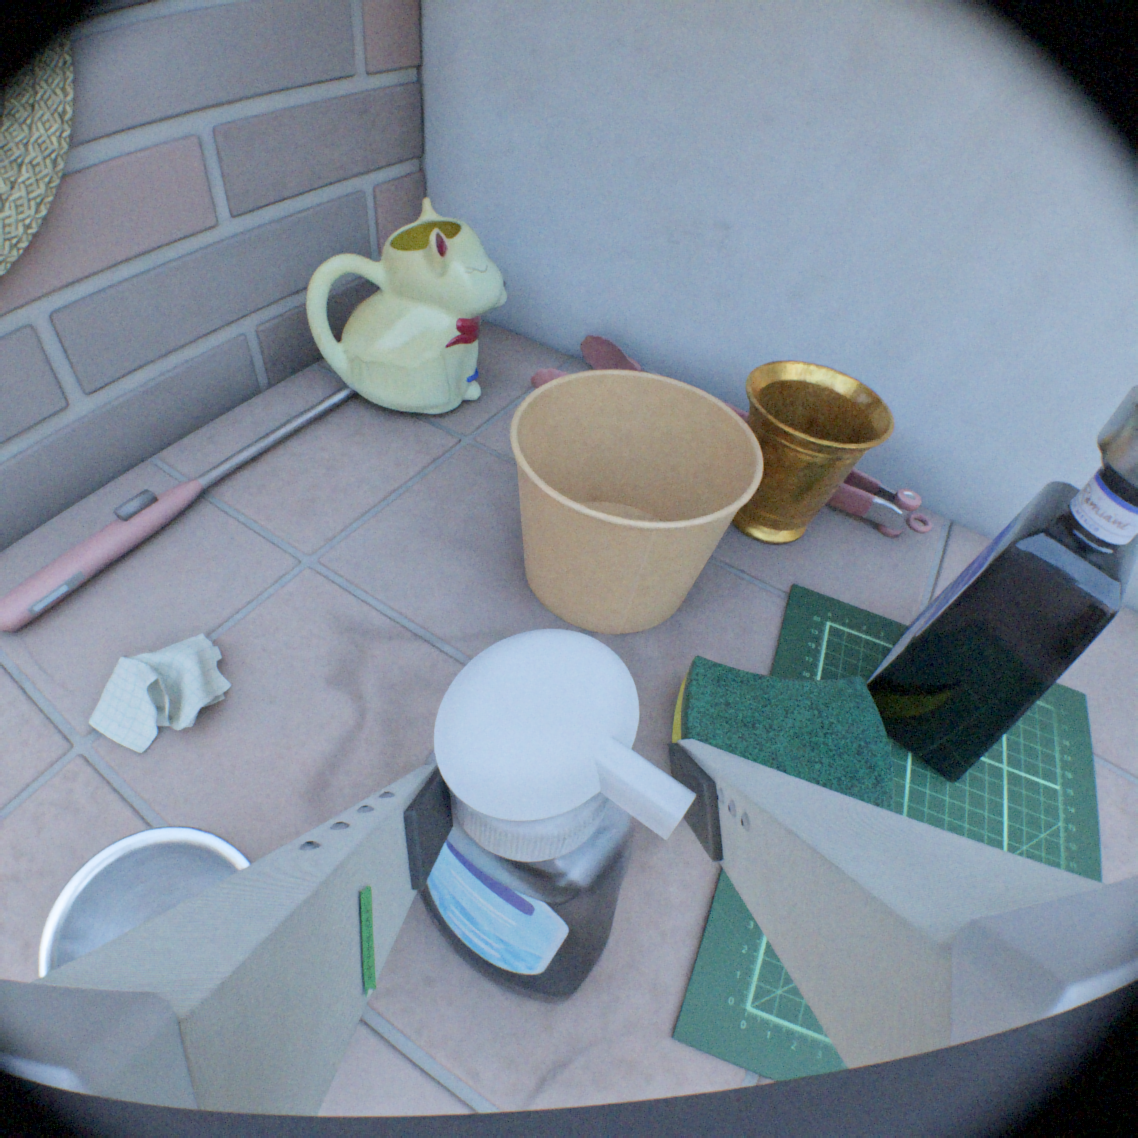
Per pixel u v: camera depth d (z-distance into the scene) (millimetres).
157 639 306
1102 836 271
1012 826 270
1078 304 302
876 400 340
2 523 333
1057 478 363
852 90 302
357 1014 69
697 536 270
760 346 425
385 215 468
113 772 262
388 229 478
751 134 344
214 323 393
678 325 449
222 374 419
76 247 298
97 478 375
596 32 351
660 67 346
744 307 414
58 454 345
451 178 473
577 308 487
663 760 286
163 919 56
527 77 391
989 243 311
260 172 366
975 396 364
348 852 76
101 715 272
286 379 463
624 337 480
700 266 413
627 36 343
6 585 319
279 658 305
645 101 363
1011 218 297
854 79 298
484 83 409
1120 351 302
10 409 309
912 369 377
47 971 155
